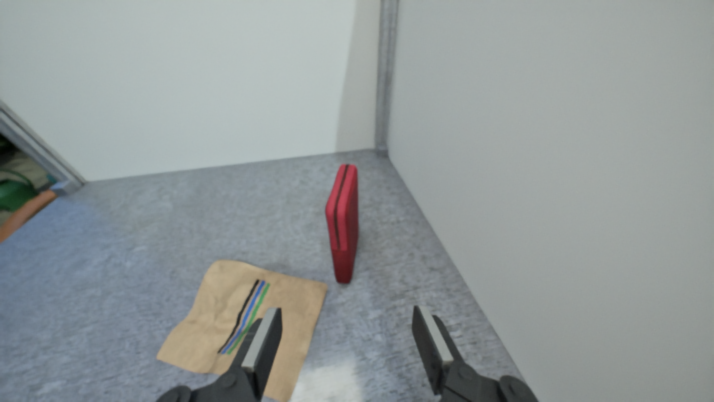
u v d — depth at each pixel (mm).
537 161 213
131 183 585
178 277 379
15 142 480
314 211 494
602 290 176
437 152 389
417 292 352
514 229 251
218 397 82
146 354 295
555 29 181
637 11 136
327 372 277
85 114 496
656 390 153
